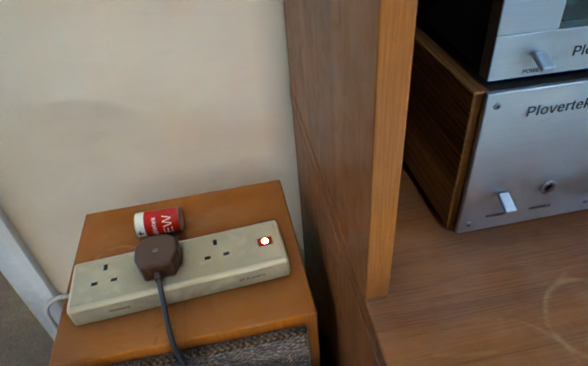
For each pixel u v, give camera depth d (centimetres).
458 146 30.4
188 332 46.7
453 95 29.9
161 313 48.8
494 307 30.3
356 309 35.4
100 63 55.3
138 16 52.6
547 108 28.1
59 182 65.2
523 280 31.9
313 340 50.7
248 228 54.1
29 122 58.6
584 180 33.0
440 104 32.2
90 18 51.8
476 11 27.3
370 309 31.1
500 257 33.7
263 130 65.3
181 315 48.4
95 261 51.7
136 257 48.4
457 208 33.5
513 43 25.3
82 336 47.2
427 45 33.5
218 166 68.0
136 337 46.6
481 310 30.2
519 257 33.6
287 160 69.4
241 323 47.1
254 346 47.0
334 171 35.9
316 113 40.4
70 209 68.6
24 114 57.8
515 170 31.1
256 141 66.3
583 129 29.8
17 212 67.4
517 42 25.3
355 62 23.9
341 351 49.1
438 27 33.0
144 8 52.1
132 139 62.8
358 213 29.3
